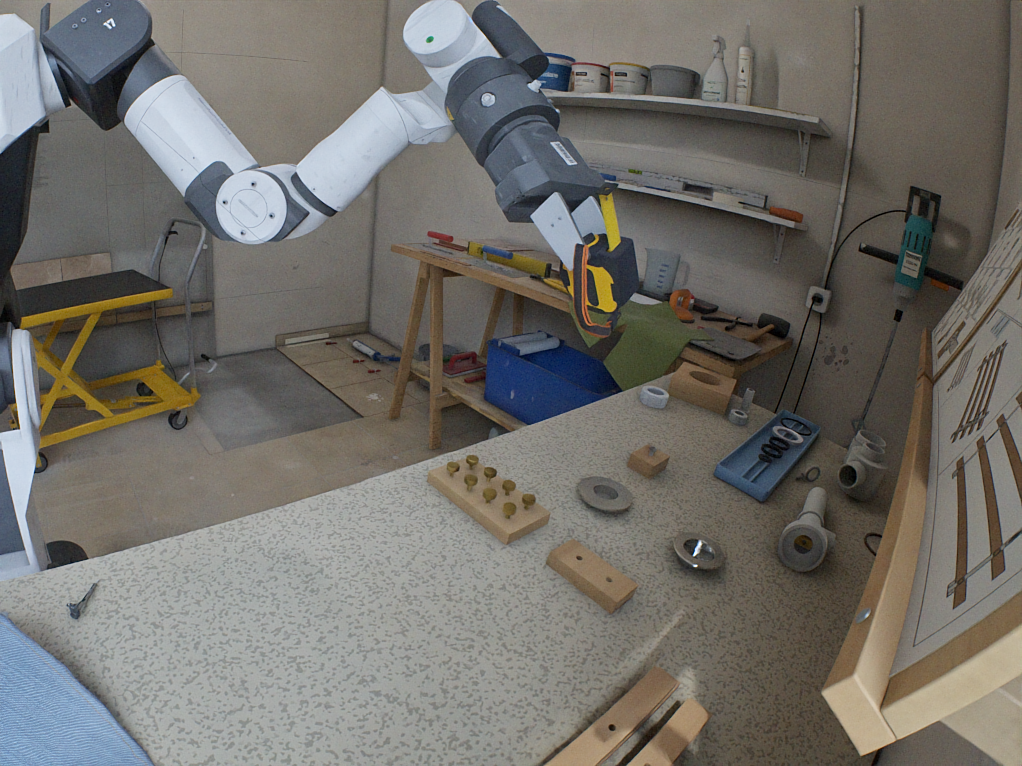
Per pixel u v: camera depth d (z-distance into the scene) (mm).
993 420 129
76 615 409
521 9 1931
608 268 381
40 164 2085
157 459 2022
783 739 299
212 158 529
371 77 2801
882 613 99
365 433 2312
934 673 66
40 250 2247
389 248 3146
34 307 1709
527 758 322
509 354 1882
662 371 1217
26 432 564
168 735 326
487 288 2532
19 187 493
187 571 486
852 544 516
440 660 409
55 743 292
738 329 1370
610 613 453
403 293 3118
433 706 367
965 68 646
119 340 2647
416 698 374
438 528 570
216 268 2807
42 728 295
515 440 755
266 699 366
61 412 2306
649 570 506
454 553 534
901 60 813
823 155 1138
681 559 515
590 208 420
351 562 516
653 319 1295
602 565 493
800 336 1342
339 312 3354
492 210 2393
